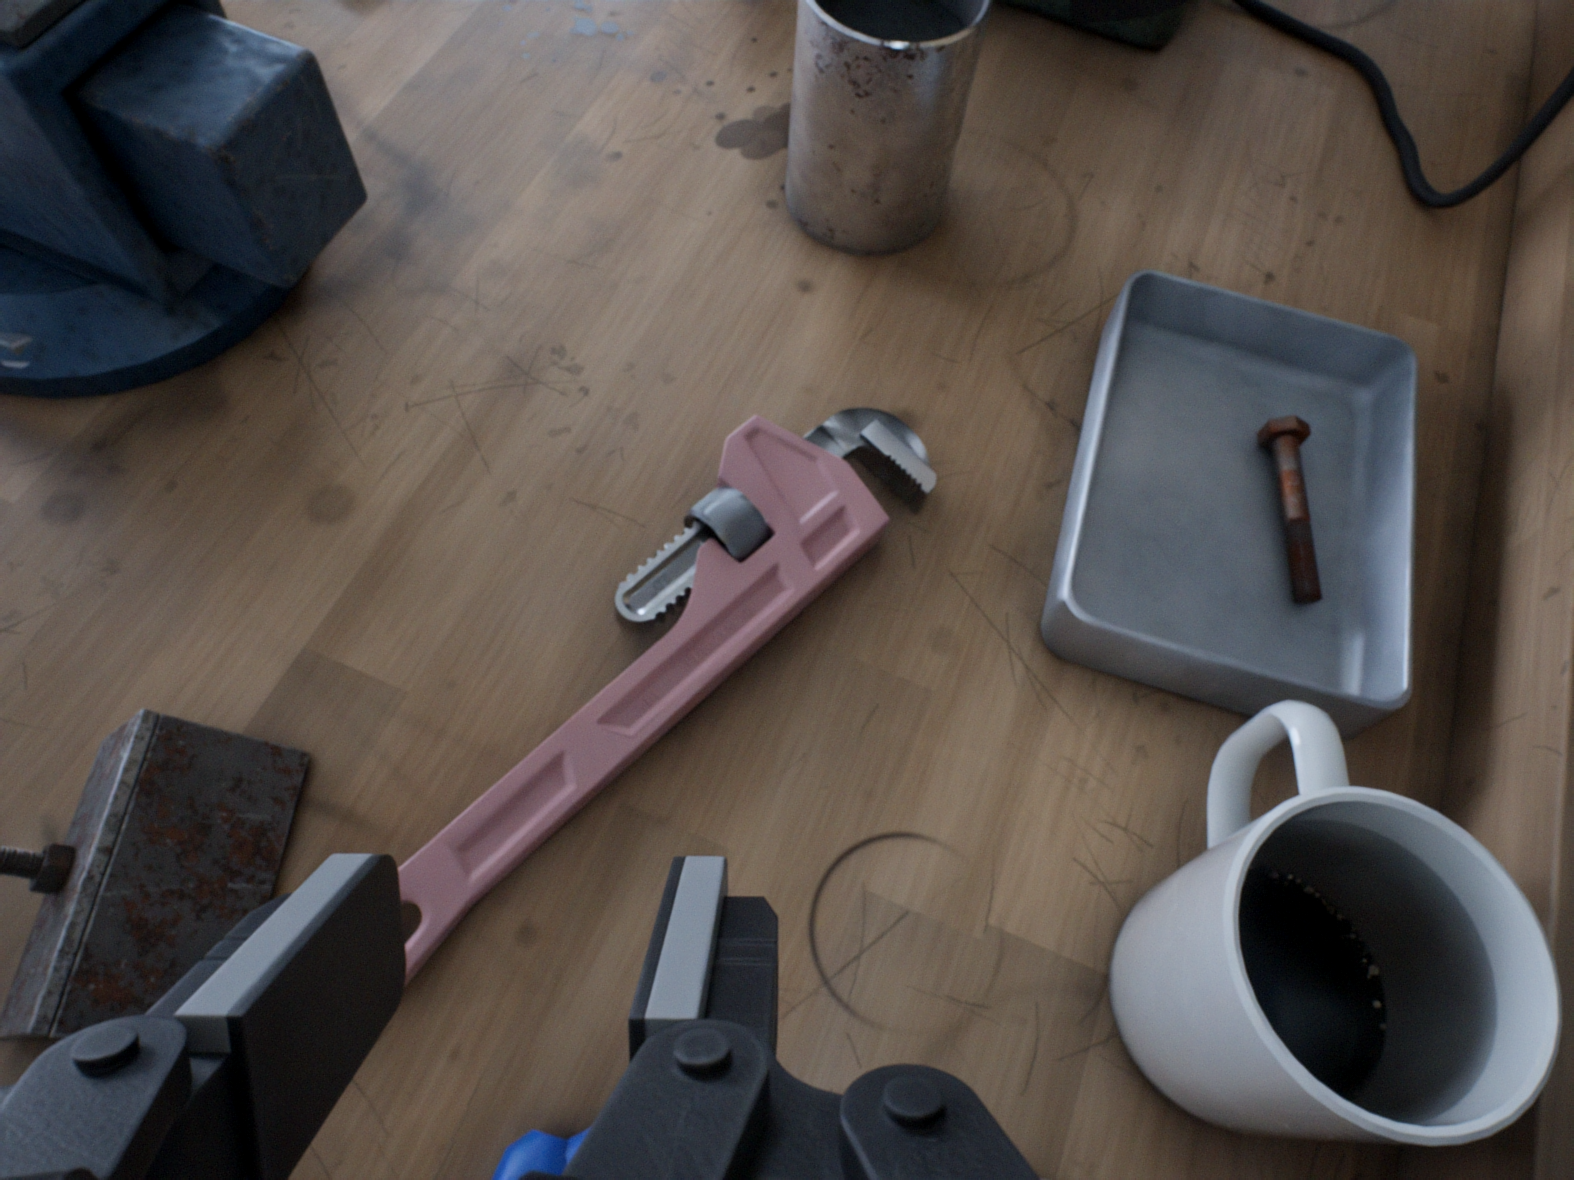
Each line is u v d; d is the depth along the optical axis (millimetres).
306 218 353
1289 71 545
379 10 511
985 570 394
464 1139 296
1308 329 424
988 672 375
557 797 326
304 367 412
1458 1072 261
